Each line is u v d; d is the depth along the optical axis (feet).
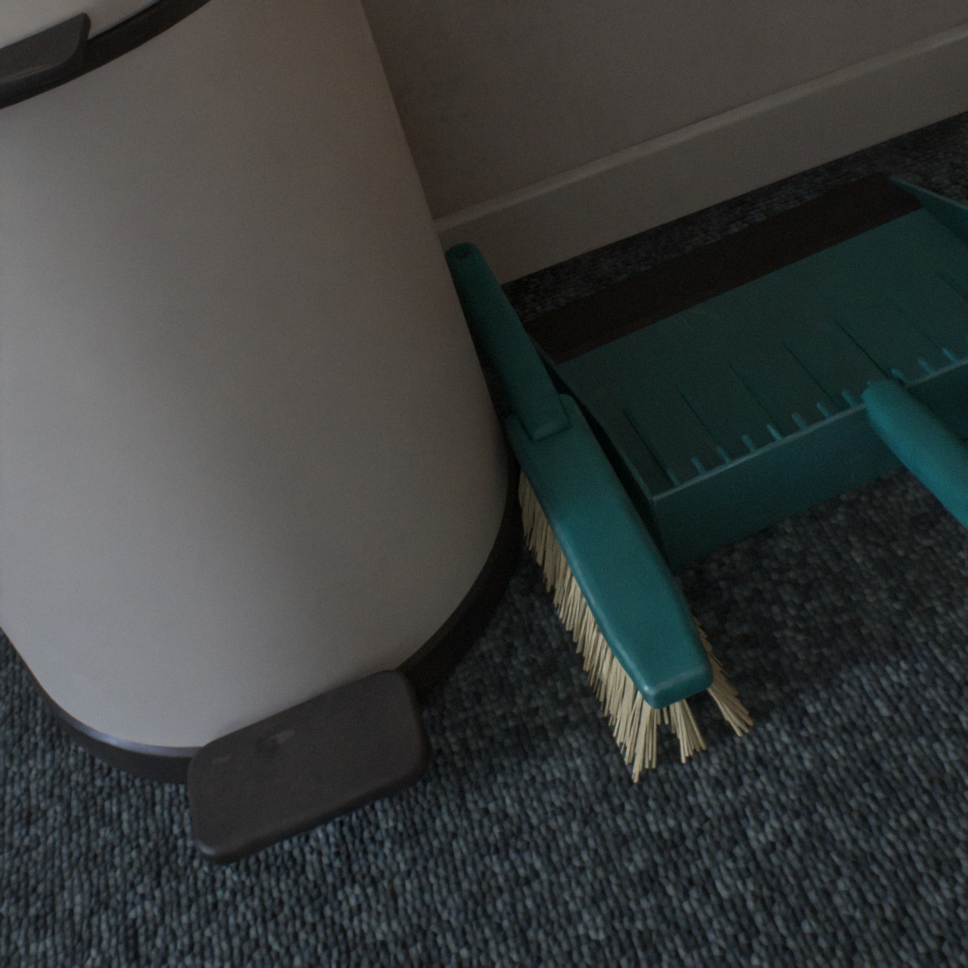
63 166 1.444
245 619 1.858
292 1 1.577
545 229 2.694
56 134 1.424
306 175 1.636
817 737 1.897
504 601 2.175
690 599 2.100
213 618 1.845
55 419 1.620
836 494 2.177
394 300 1.826
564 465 2.080
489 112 2.568
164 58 1.450
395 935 1.833
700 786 1.883
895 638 1.979
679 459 2.291
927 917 1.706
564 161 2.670
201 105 1.497
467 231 2.649
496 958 1.782
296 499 1.790
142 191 1.495
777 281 2.550
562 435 2.126
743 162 2.732
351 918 1.863
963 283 2.443
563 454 2.096
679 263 2.663
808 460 2.116
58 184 1.452
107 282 1.529
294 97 1.597
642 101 2.643
